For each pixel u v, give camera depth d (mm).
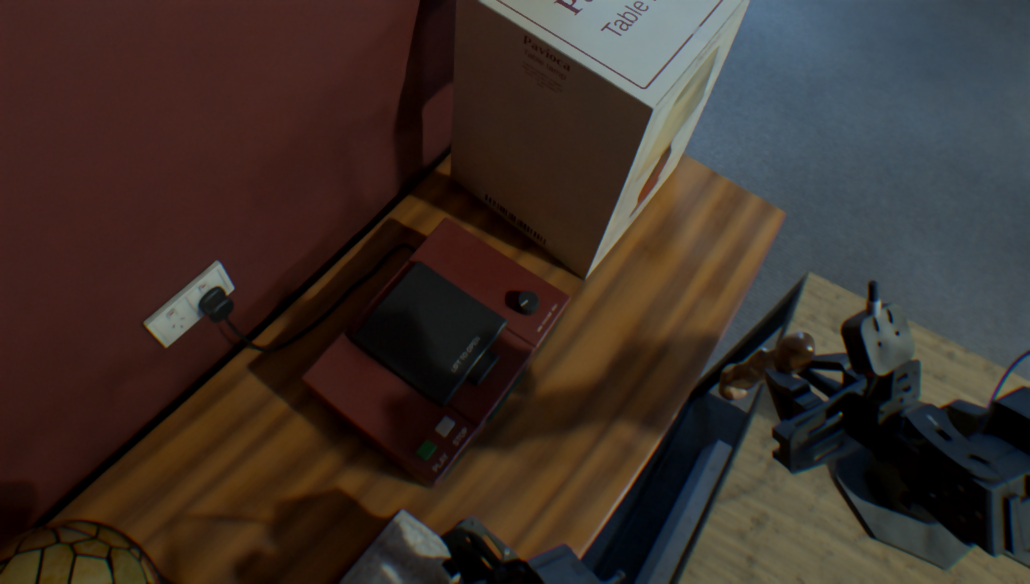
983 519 326
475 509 703
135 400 729
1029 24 2469
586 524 686
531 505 706
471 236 906
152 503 681
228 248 753
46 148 483
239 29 609
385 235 995
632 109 688
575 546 666
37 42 440
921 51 2343
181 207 652
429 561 651
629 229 1005
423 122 1021
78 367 617
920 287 1625
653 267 955
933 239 1738
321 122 793
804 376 532
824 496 698
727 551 660
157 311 687
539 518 693
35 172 482
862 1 2559
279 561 645
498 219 1019
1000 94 2168
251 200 748
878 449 405
